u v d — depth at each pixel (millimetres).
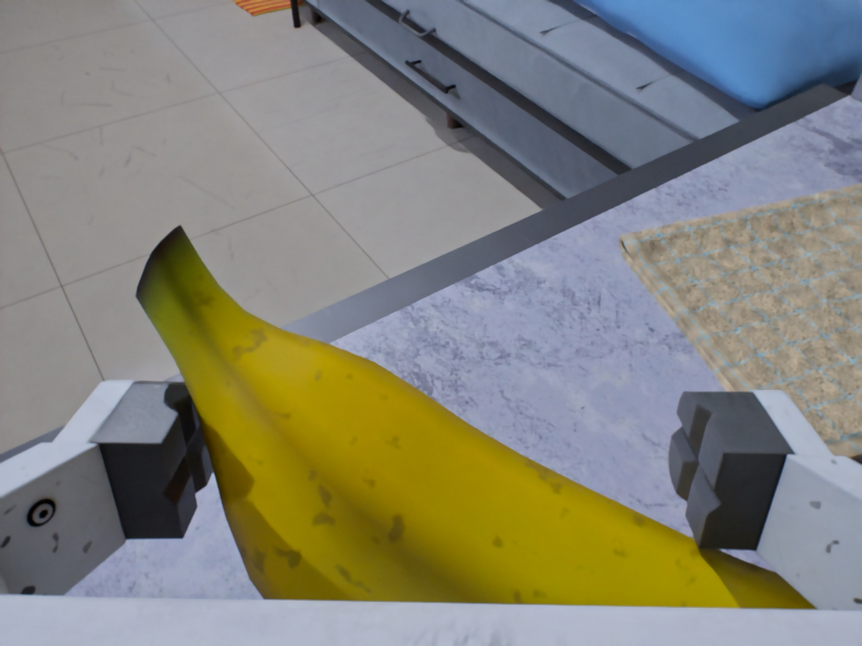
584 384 395
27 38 2261
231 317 100
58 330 1382
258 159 1815
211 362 97
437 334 419
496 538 91
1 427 1220
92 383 1292
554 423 376
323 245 1583
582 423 376
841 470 86
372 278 1510
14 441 1201
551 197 1732
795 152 570
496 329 423
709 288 442
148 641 55
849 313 424
